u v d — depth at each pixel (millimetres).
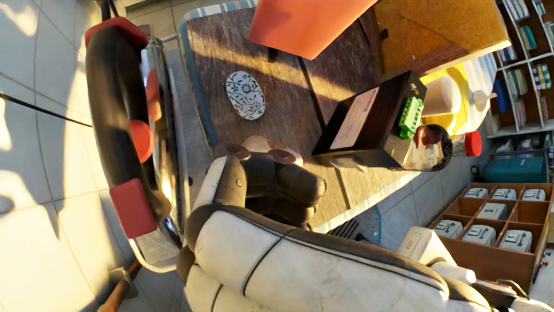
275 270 61
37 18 223
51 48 295
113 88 138
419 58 259
